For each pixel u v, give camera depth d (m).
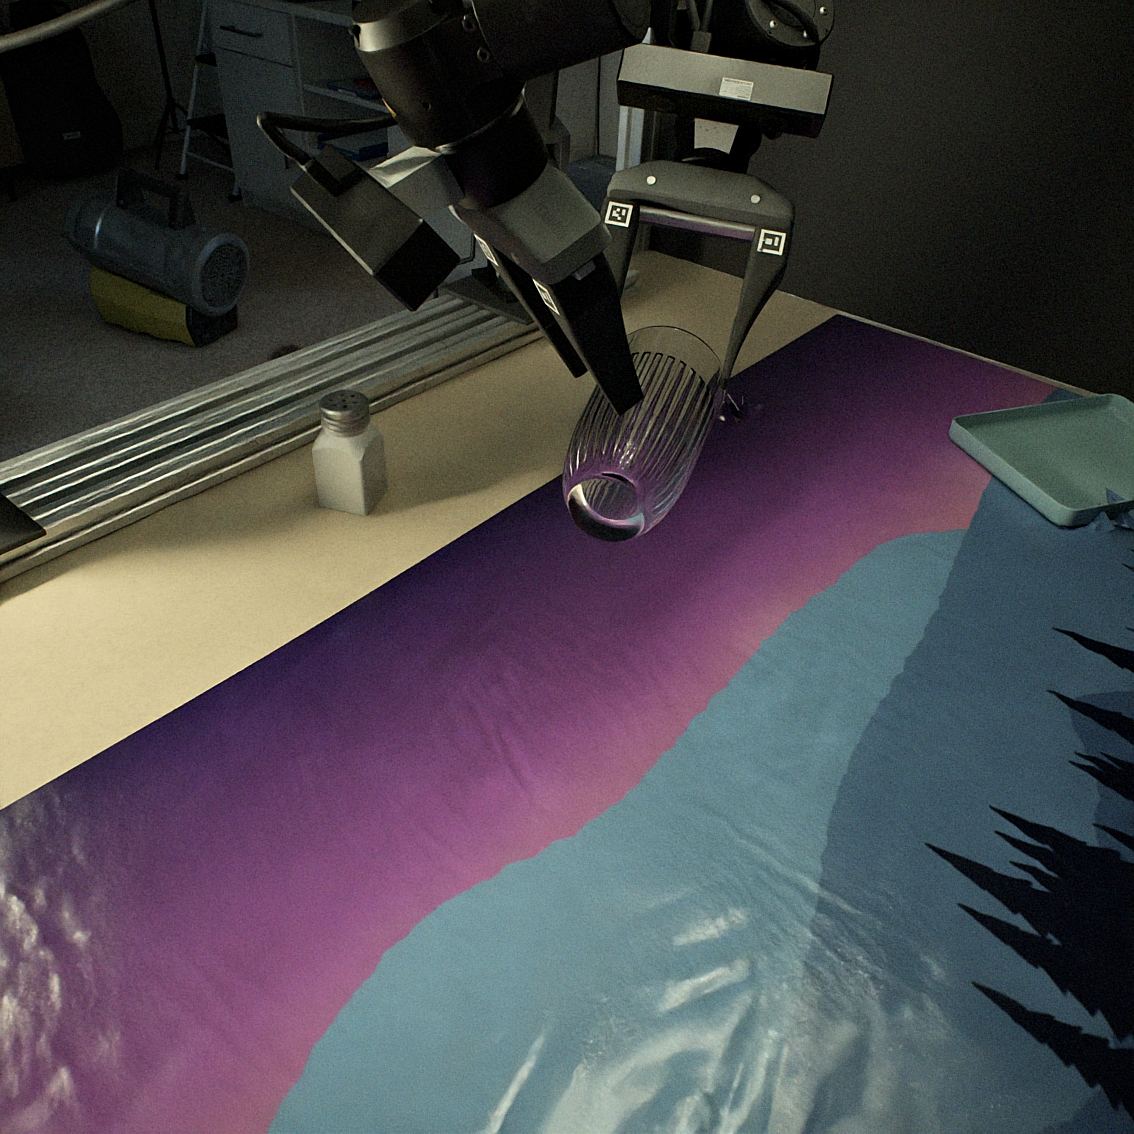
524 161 0.428
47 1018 0.481
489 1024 0.487
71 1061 0.466
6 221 3.610
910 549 0.822
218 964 0.507
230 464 0.865
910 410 1.018
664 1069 0.473
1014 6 0.956
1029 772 0.632
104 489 0.797
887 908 0.548
